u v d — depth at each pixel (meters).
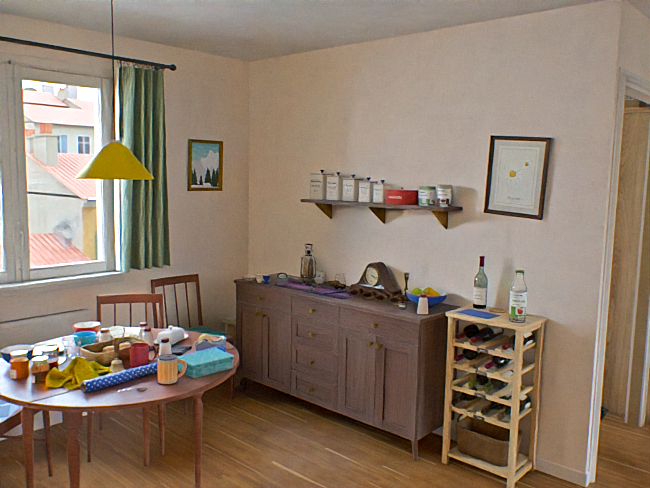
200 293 4.506
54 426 3.712
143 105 3.772
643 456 3.461
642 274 3.795
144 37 3.859
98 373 2.466
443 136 3.526
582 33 2.950
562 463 3.186
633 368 3.875
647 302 3.788
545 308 3.185
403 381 3.314
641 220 3.802
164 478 3.111
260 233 4.711
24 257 3.494
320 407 4.094
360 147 3.959
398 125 3.739
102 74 3.764
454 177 3.497
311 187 4.082
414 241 3.723
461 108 3.432
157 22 3.461
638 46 3.091
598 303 2.997
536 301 3.216
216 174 4.501
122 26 3.574
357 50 3.914
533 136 3.158
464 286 3.507
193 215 4.391
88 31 3.676
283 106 4.425
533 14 3.109
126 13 3.275
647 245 3.763
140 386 2.396
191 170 4.312
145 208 3.932
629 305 3.959
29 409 2.725
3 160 3.370
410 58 3.641
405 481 3.127
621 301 3.992
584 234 3.018
